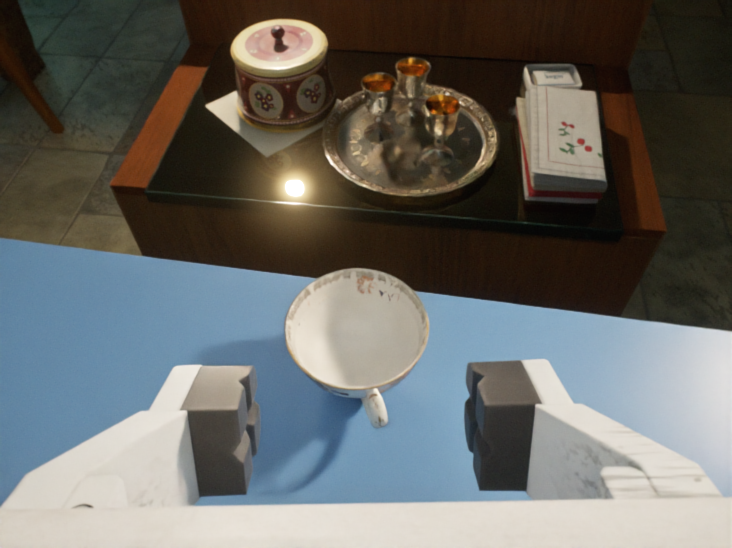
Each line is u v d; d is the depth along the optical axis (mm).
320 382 383
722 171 1622
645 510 64
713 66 1929
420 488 393
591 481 90
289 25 949
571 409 96
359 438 416
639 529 61
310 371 418
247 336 469
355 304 455
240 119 979
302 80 900
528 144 885
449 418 424
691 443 409
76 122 1805
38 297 497
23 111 1844
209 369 110
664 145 1693
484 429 100
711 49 1990
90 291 500
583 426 91
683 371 444
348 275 441
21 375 451
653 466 81
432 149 906
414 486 394
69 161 1695
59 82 1937
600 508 64
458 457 406
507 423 99
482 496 390
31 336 473
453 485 394
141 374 450
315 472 401
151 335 471
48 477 81
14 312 488
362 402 433
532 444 100
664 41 2028
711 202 1550
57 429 424
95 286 503
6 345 468
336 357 443
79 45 2073
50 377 450
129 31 2125
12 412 432
